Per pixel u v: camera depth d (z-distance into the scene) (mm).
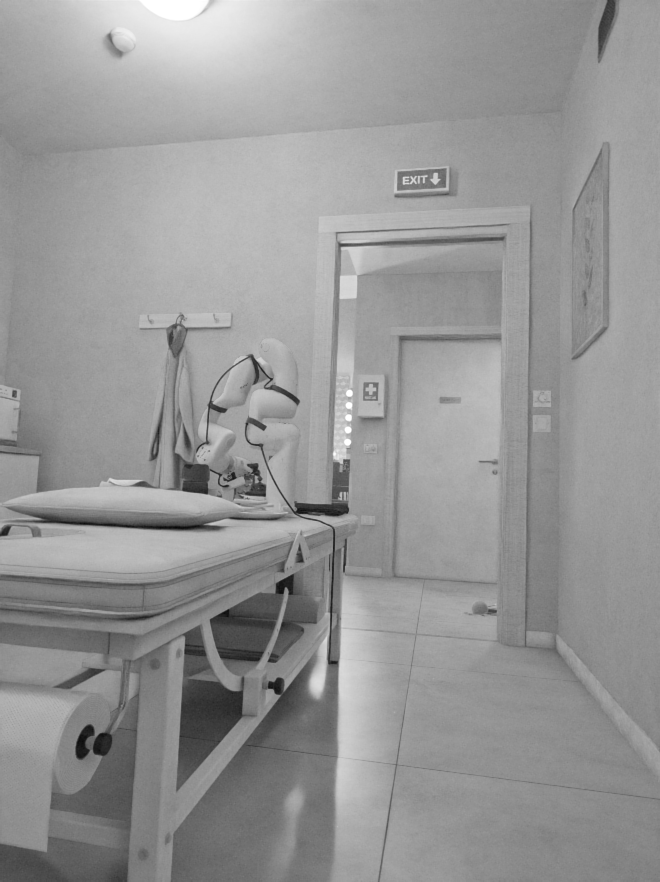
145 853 836
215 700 1912
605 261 2059
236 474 2098
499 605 2834
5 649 2385
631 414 1772
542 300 2897
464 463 4847
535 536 2805
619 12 2001
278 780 1404
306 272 3150
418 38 2529
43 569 719
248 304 3198
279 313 3158
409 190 3033
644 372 1668
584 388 2356
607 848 1183
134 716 1754
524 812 1306
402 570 4866
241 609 2227
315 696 1987
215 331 3221
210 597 903
